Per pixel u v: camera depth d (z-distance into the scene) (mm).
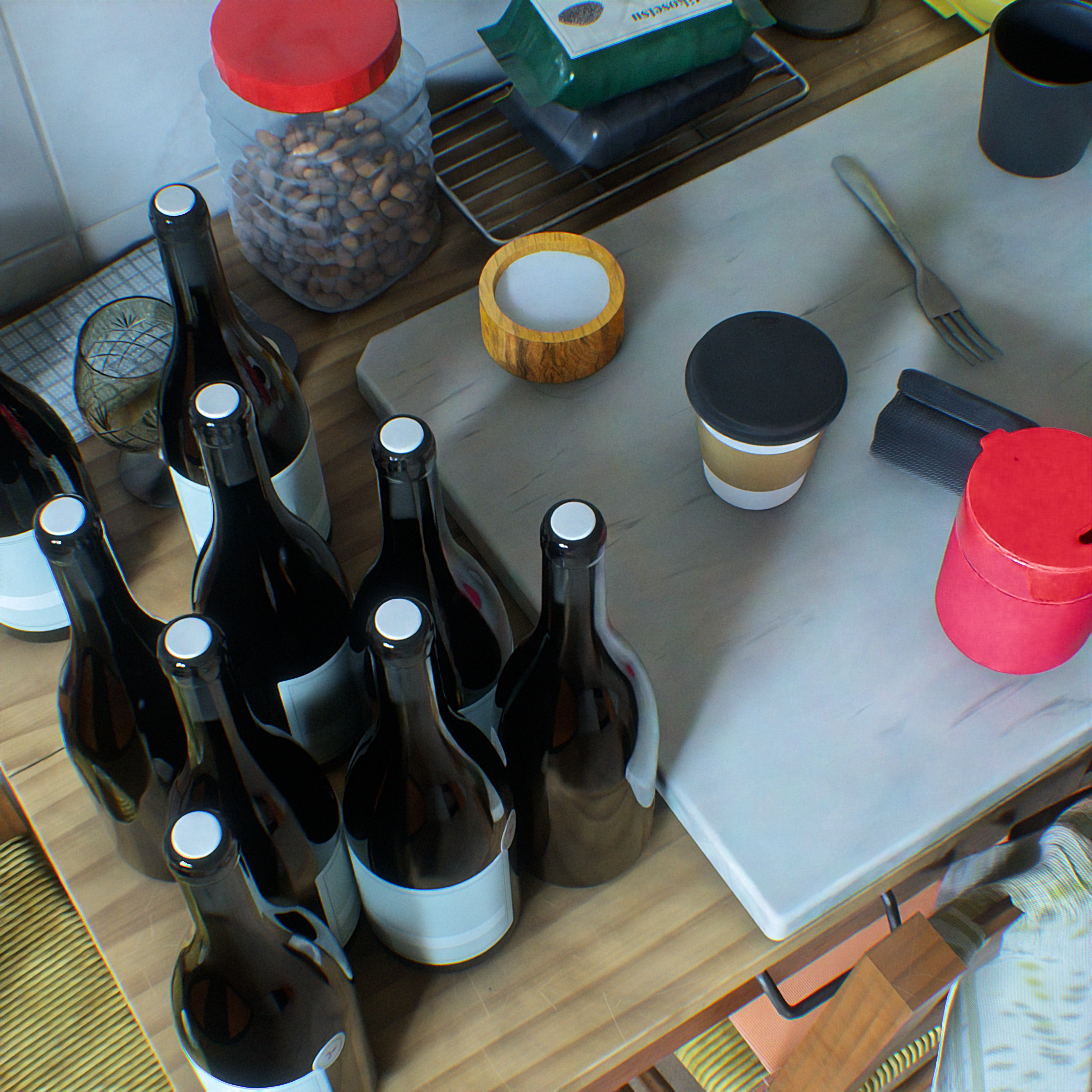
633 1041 961
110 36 1134
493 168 1279
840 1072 1038
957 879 1136
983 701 1030
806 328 1048
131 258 1246
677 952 985
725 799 1000
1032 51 1245
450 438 1135
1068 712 1025
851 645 1051
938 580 1039
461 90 1341
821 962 1301
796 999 1289
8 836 1395
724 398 1021
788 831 989
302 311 1231
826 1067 1054
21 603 1051
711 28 1227
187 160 1242
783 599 1068
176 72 1183
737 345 1041
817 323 1179
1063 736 1018
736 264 1207
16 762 1053
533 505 1107
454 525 1136
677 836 1021
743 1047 1302
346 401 1190
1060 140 1210
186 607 1107
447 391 1155
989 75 1204
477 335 1179
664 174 1293
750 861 980
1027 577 944
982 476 963
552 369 1144
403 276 1246
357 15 1111
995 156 1245
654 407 1145
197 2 1152
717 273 1203
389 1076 952
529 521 1101
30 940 1355
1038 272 1199
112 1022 1320
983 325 1176
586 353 1139
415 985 978
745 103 1308
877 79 1341
